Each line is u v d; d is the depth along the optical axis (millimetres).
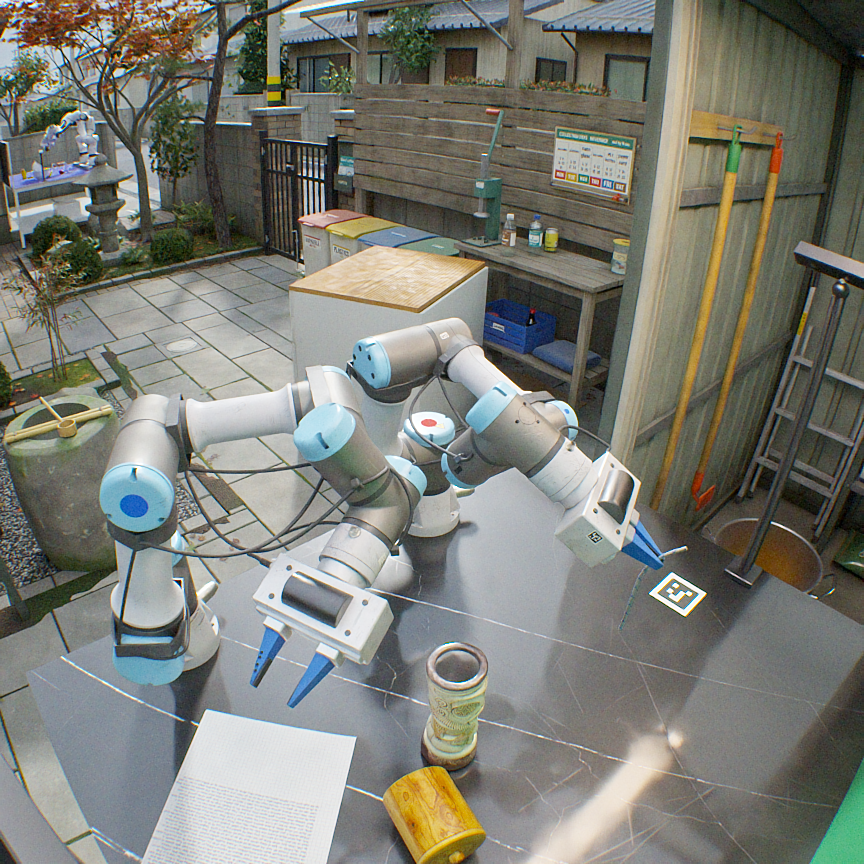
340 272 2793
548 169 3143
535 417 674
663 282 1317
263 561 647
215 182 5765
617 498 655
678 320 1566
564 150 3014
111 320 4362
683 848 618
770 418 2482
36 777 1378
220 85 5189
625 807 677
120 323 4308
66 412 2144
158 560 635
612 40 10033
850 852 456
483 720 801
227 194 6552
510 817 671
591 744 764
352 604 591
